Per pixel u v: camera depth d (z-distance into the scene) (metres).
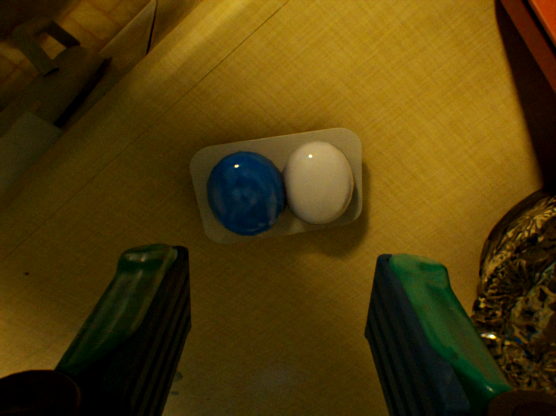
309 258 0.203
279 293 0.211
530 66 0.171
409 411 0.081
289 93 0.163
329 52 0.158
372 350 0.105
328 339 0.232
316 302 0.218
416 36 0.159
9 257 0.181
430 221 0.202
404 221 0.200
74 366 0.071
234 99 0.162
